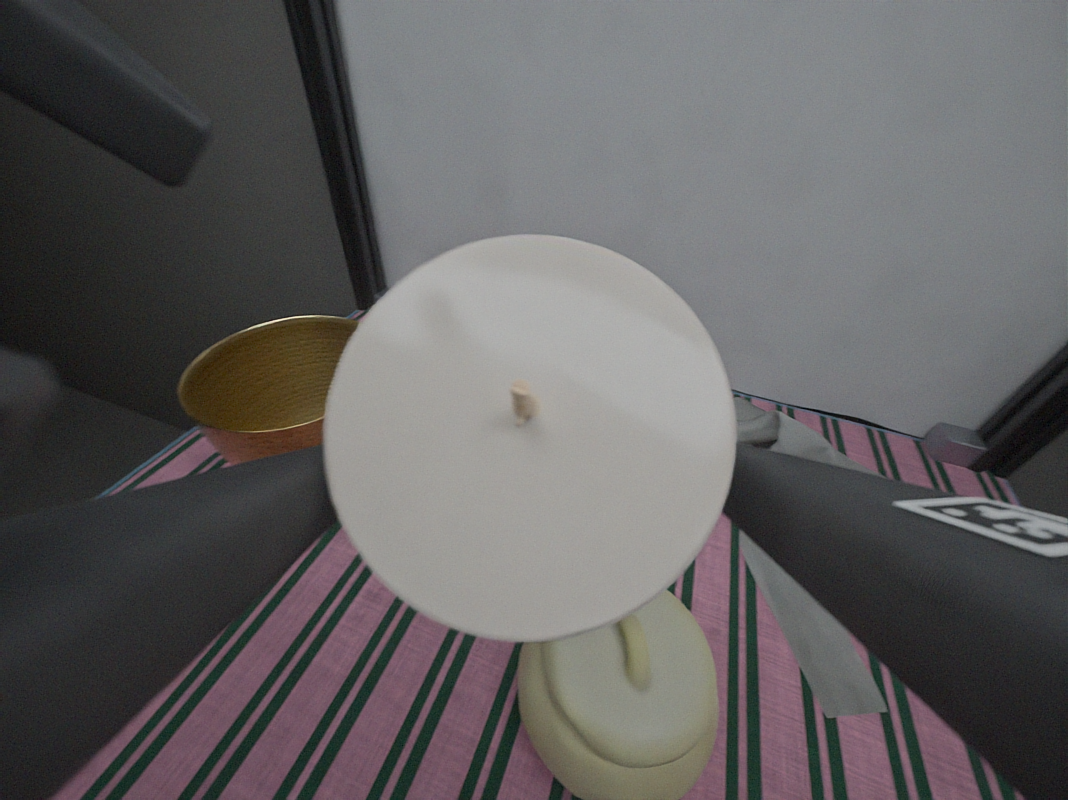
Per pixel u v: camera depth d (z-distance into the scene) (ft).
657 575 0.226
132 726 1.025
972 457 1.750
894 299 1.645
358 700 1.085
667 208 1.712
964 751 1.074
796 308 1.769
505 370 0.252
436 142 1.898
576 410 0.244
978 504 0.175
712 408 0.244
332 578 1.310
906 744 1.077
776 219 1.618
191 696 1.074
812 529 0.193
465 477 0.239
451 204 2.054
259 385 1.515
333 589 1.286
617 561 0.227
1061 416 1.549
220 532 0.170
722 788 0.996
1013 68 1.203
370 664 1.145
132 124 0.221
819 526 0.188
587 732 0.807
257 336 1.452
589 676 0.857
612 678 0.855
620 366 0.249
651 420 0.241
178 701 1.065
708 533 0.231
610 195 1.771
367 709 1.072
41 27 0.192
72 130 0.217
